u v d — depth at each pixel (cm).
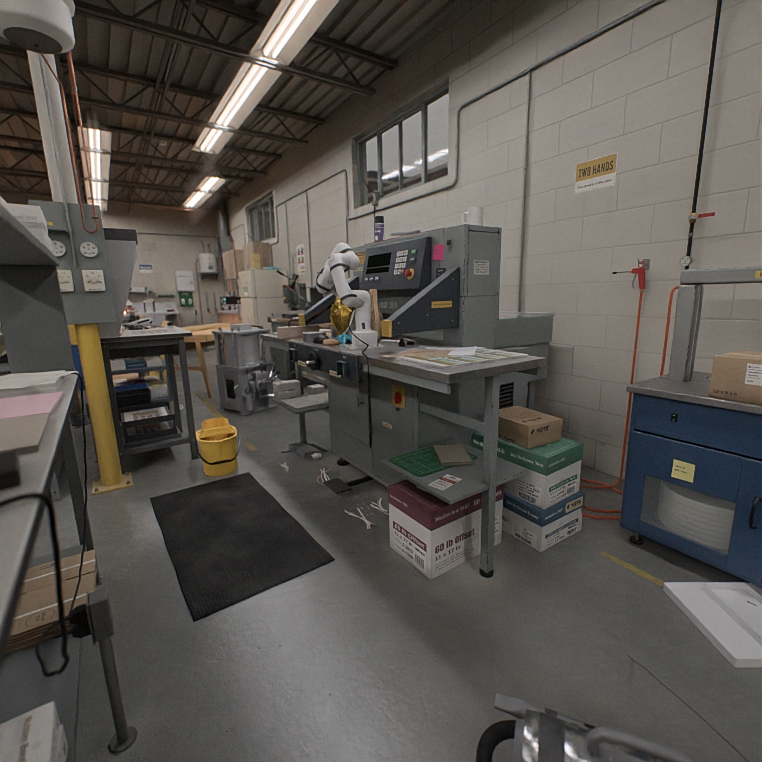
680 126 211.1
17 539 49.9
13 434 85.4
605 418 263.9
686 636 142.0
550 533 191.7
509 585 168.7
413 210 392.2
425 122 376.3
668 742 109.1
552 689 124.3
